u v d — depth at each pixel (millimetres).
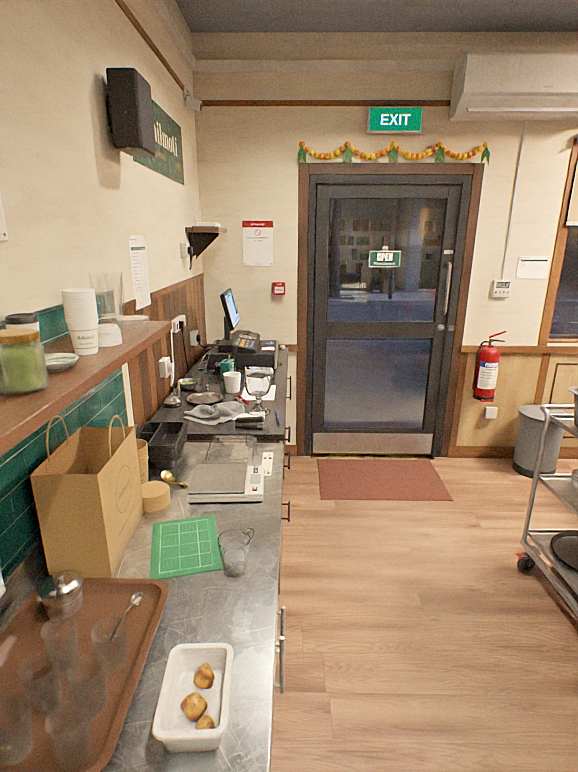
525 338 3397
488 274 3258
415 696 1766
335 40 2829
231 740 752
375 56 2858
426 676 1847
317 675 1850
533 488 2333
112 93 1512
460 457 3691
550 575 2179
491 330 3382
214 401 2243
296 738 1616
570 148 3002
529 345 3413
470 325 3372
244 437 1885
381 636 2032
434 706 1729
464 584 2340
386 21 2674
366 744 1598
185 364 2755
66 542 1082
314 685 1808
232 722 780
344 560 2511
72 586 981
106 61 1576
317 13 2582
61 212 1279
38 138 1161
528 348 3398
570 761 1548
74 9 1345
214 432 1894
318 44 2837
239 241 3212
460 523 2841
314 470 3484
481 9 2530
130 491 1248
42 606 1019
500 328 3376
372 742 1605
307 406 3583
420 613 2158
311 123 2978
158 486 1427
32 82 1133
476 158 3028
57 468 1144
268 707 805
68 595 964
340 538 2695
